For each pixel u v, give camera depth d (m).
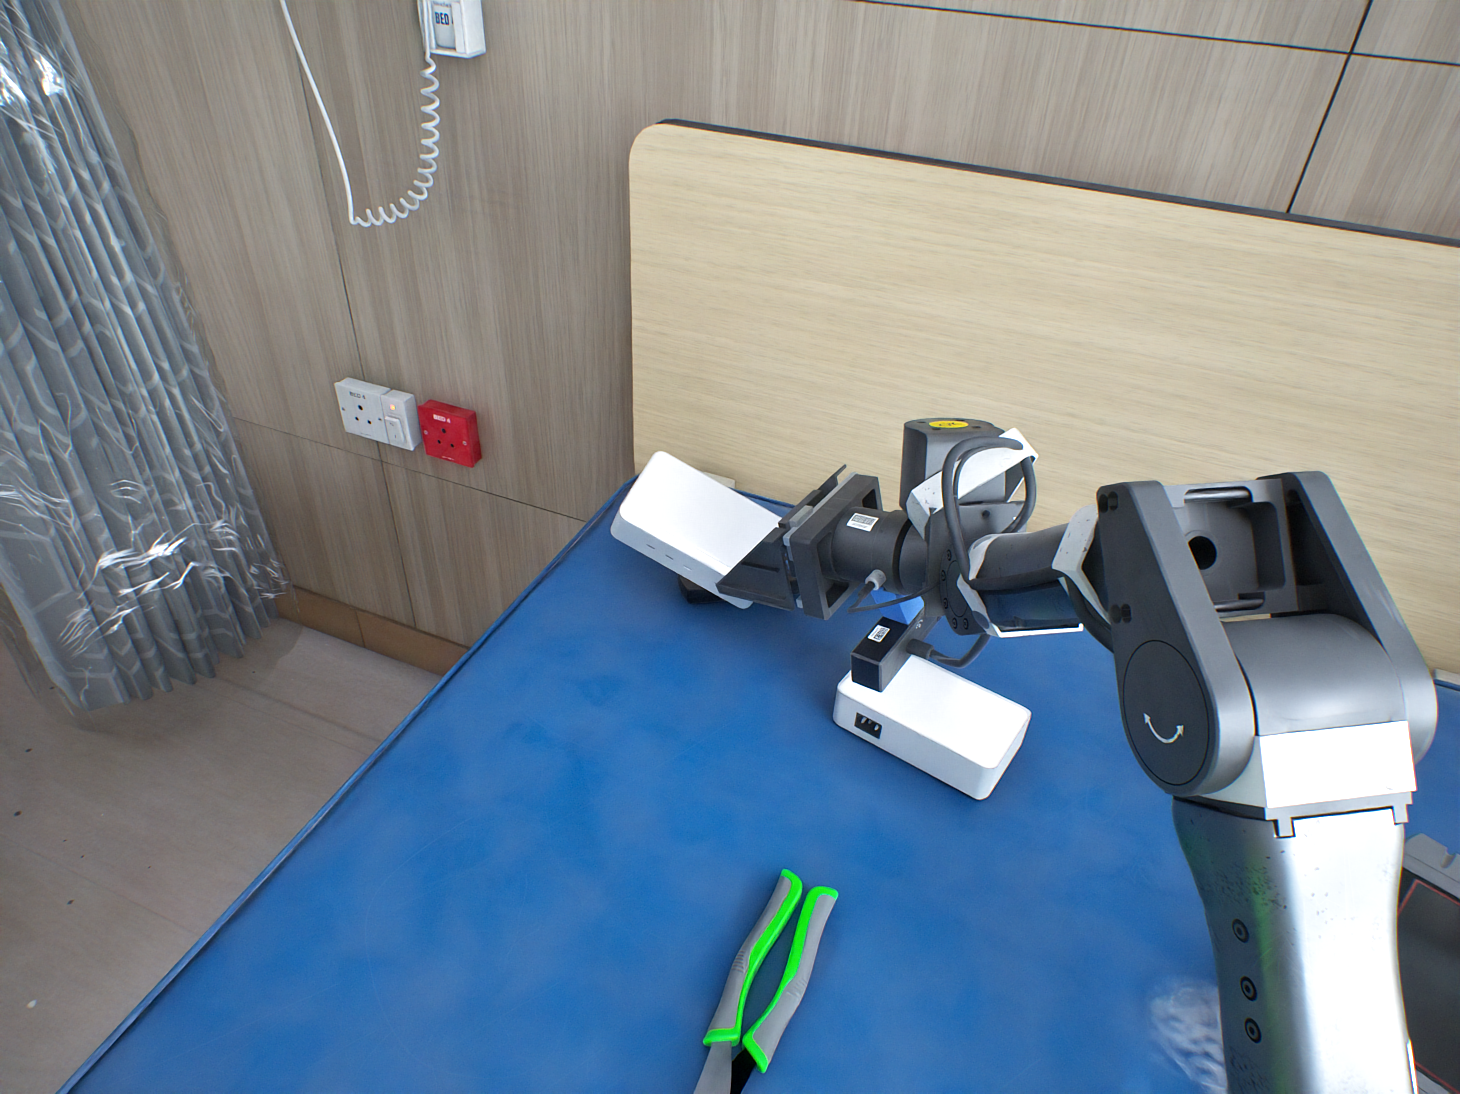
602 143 1.096
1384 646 0.351
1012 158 0.935
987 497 0.650
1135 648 0.380
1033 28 0.869
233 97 1.267
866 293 0.939
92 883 1.456
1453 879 0.638
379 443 1.530
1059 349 0.895
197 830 1.535
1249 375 0.841
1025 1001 0.605
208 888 1.456
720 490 0.822
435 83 1.095
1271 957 0.341
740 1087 0.553
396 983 0.602
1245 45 0.815
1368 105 0.804
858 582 0.760
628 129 1.074
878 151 0.883
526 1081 0.558
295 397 1.549
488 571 1.599
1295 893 0.336
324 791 1.603
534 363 1.314
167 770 1.625
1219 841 0.355
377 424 1.465
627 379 1.266
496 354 1.332
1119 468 0.935
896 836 0.698
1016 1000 0.605
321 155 1.262
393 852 0.675
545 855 0.674
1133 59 0.852
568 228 1.175
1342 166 0.835
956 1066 0.571
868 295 0.939
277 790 1.601
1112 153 0.899
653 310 1.045
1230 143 0.858
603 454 1.355
